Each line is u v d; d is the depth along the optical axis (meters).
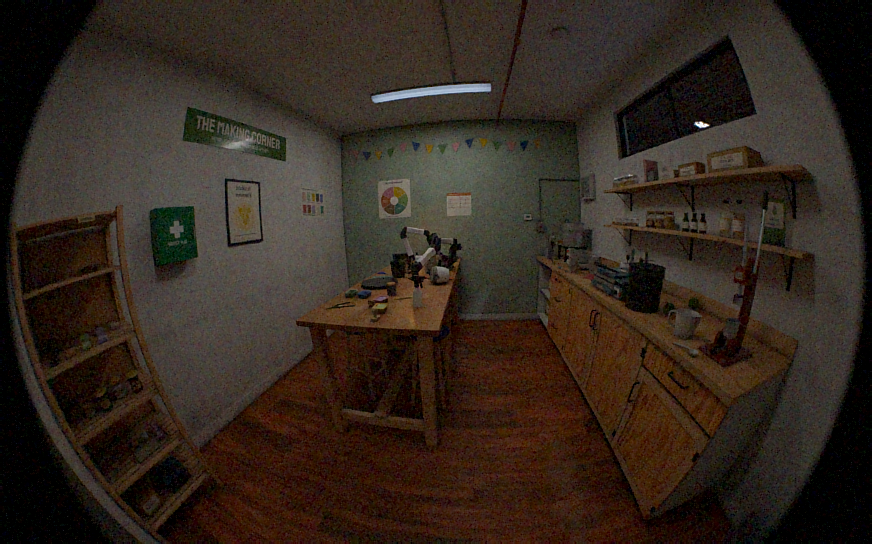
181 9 0.364
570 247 2.679
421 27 1.206
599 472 0.956
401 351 2.667
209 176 1.304
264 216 1.951
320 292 2.895
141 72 0.475
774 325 0.410
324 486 0.999
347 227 3.486
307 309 2.614
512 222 3.153
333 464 1.174
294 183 2.352
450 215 3.252
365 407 1.752
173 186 1.007
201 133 1.143
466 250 3.307
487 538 0.718
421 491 1.031
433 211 3.274
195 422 1.013
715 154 0.664
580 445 1.204
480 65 1.698
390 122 2.966
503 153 3.003
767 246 0.407
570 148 2.849
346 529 0.749
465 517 0.854
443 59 1.617
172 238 0.972
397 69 1.734
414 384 1.759
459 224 3.257
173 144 0.935
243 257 1.715
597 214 2.516
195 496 0.590
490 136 2.983
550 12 0.949
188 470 0.654
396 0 0.926
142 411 0.621
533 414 1.585
